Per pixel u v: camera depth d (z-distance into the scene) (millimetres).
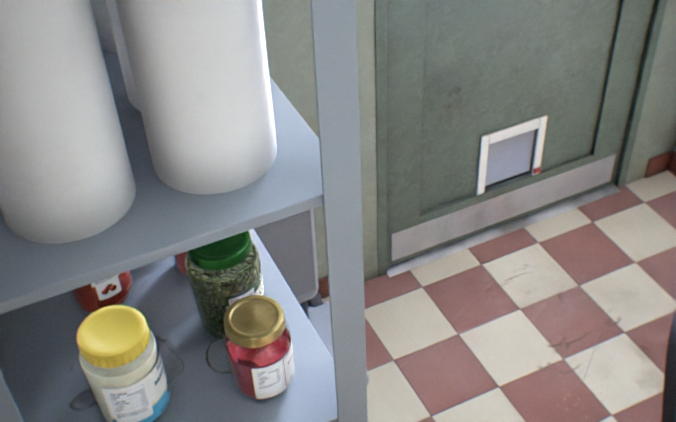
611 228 2747
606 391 2292
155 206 744
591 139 2720
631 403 2261
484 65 2338
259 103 726
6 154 657
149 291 1112
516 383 2323
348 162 731
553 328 2457
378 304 2552
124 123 836
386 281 2619
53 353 1043
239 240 979
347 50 661
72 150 664
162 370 941
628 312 2489
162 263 1149
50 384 1009
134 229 724
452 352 2409
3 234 726
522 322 2478
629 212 2798
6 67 604
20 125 636
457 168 2536
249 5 667
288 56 2021
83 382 1009
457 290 2580
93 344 884
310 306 2454
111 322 905
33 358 1039
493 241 2726
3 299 671
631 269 2612
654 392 2283
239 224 725
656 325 2449
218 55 668
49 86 624
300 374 1004
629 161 2825
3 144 650
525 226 2770
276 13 1939
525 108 2507
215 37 658
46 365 1030
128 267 702
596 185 2853
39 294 680
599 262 2640
